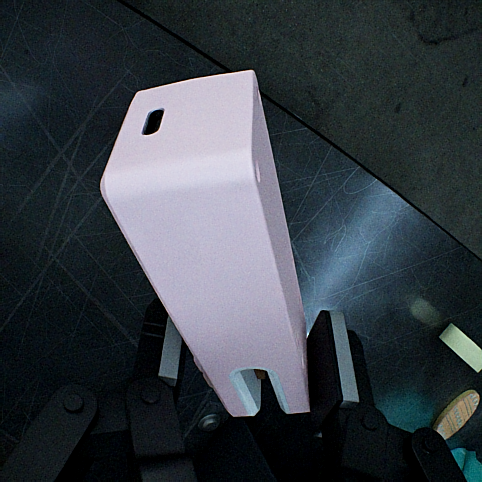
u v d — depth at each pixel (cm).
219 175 7.8
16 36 19.8
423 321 43.6
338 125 149.5
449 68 156.8
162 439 10.4
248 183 7.8
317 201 31.5
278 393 13.9
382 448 11.5
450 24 148.2
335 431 12.7
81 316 28.3
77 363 29.8
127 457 11.7
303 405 14.5
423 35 146.1
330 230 33.2
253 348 11.8
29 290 26.1
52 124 22.5
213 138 8.1
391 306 40.3
